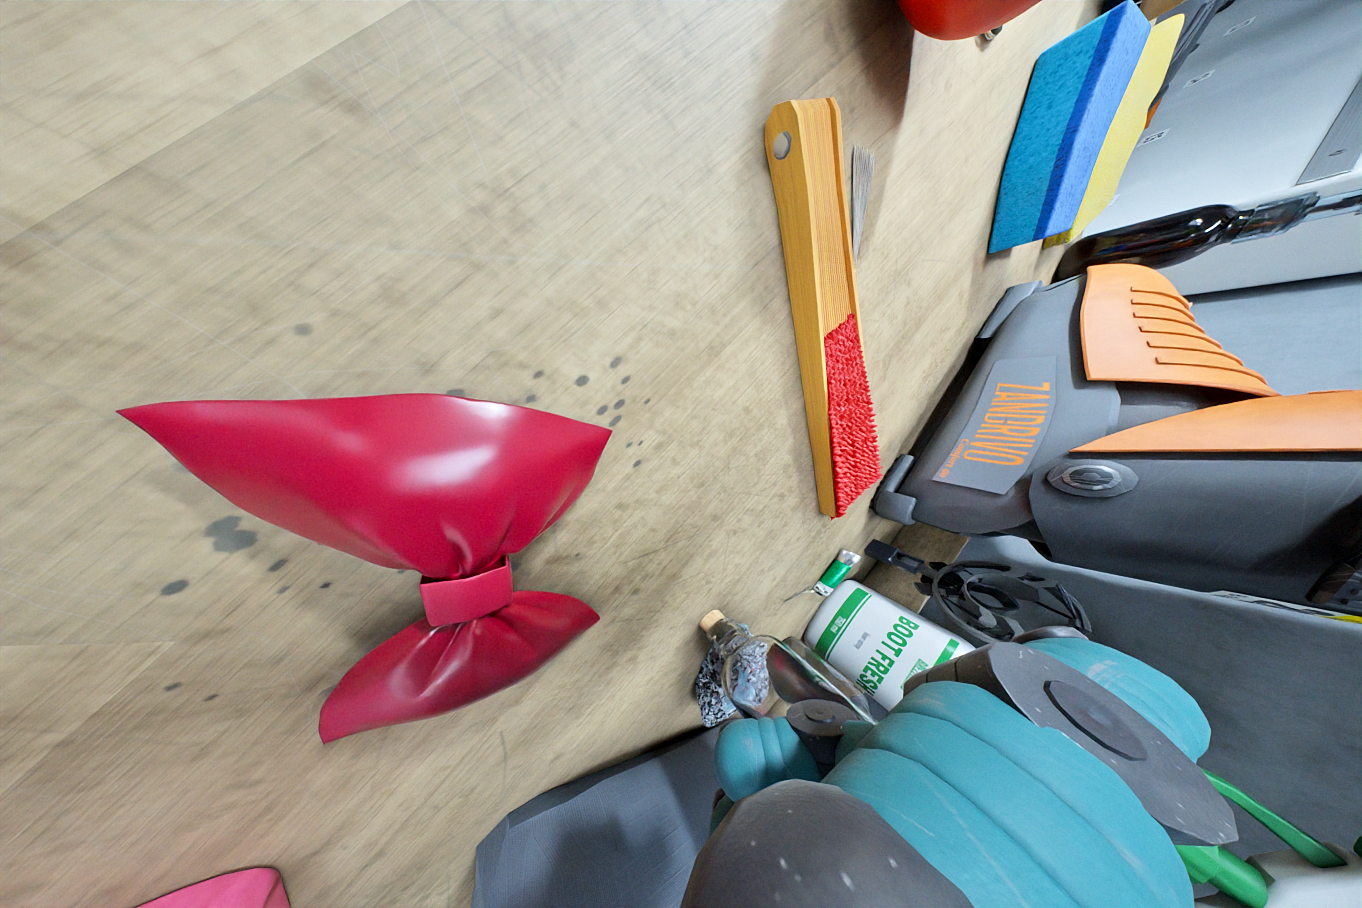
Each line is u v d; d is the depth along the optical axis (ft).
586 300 0.222
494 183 0.172
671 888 0.379
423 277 0.170
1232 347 1.012
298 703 0.215
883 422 0.645
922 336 0.591
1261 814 0.435
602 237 0.213
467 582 0.196
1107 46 0.402
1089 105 0.431
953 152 0.416
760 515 0.493
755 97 0.236
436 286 0.174
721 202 0.253
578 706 0.407
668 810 0.464
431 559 0.179
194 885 0.219
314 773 0.240
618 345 0.249
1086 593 0.851
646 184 0.216
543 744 0.395
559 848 0.376
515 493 0.193
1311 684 0.609
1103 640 0.785
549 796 0.432
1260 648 0.662
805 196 0.264
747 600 0.592
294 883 0.267
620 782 0.471
